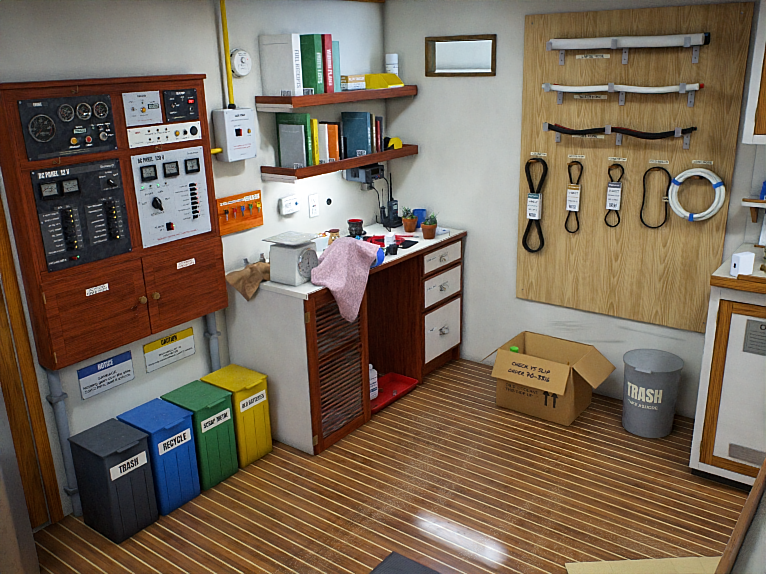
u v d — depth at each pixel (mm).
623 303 3498
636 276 3422
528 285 3790
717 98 3006
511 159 3671
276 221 3513
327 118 3684
